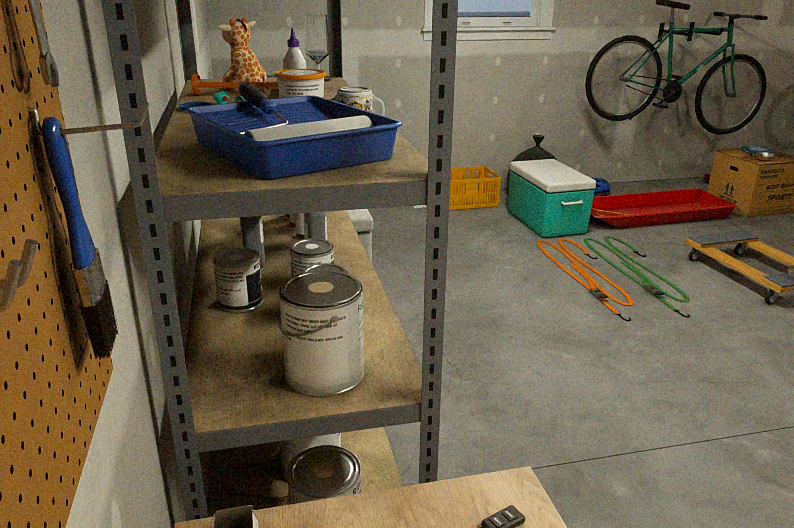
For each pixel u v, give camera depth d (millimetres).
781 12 5547
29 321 497
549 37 5164
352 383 1247
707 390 2913
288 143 1012
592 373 3030
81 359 629
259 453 1719
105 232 879
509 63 5190
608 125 5606
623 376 3009
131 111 894
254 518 1000
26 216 511
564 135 5550
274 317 1508
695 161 5949
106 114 950
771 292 3659
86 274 578
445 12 935
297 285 1228
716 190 5291
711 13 5407
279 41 4738
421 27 4925
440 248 1086
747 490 2347
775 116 5950
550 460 2483
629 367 3079
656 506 2272
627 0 5201
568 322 3474
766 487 2361
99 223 850
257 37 4694
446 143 1015
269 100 1253
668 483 2376
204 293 1618
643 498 2306
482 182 5095
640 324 3460
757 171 4872
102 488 753
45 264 546
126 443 897
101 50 954
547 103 5399
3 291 253
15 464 447
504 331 3380
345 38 4833
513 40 5123
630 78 5053
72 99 768
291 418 1166
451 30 947
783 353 3205
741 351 3219
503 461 2476
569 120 5505
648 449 2546
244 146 1036
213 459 1697
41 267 536
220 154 1151
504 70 5204
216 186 993
